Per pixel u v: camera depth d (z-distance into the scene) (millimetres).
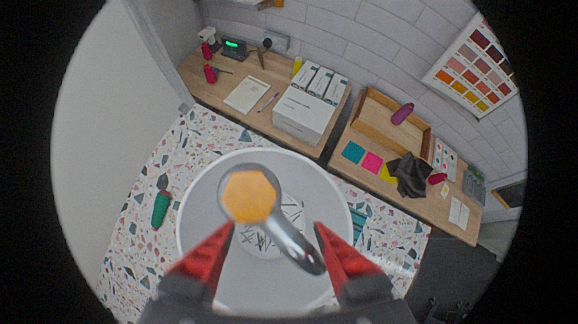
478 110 501
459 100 525
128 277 460
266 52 957
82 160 318
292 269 420
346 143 794
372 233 617
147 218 567
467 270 1290
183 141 687
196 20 880
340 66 850
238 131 718
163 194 557
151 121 582
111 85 341
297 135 757
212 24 936
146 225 556
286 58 948
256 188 107
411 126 857
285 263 492
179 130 702
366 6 503
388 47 612
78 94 239
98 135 361
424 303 1187
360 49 700
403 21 473
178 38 850
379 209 650
